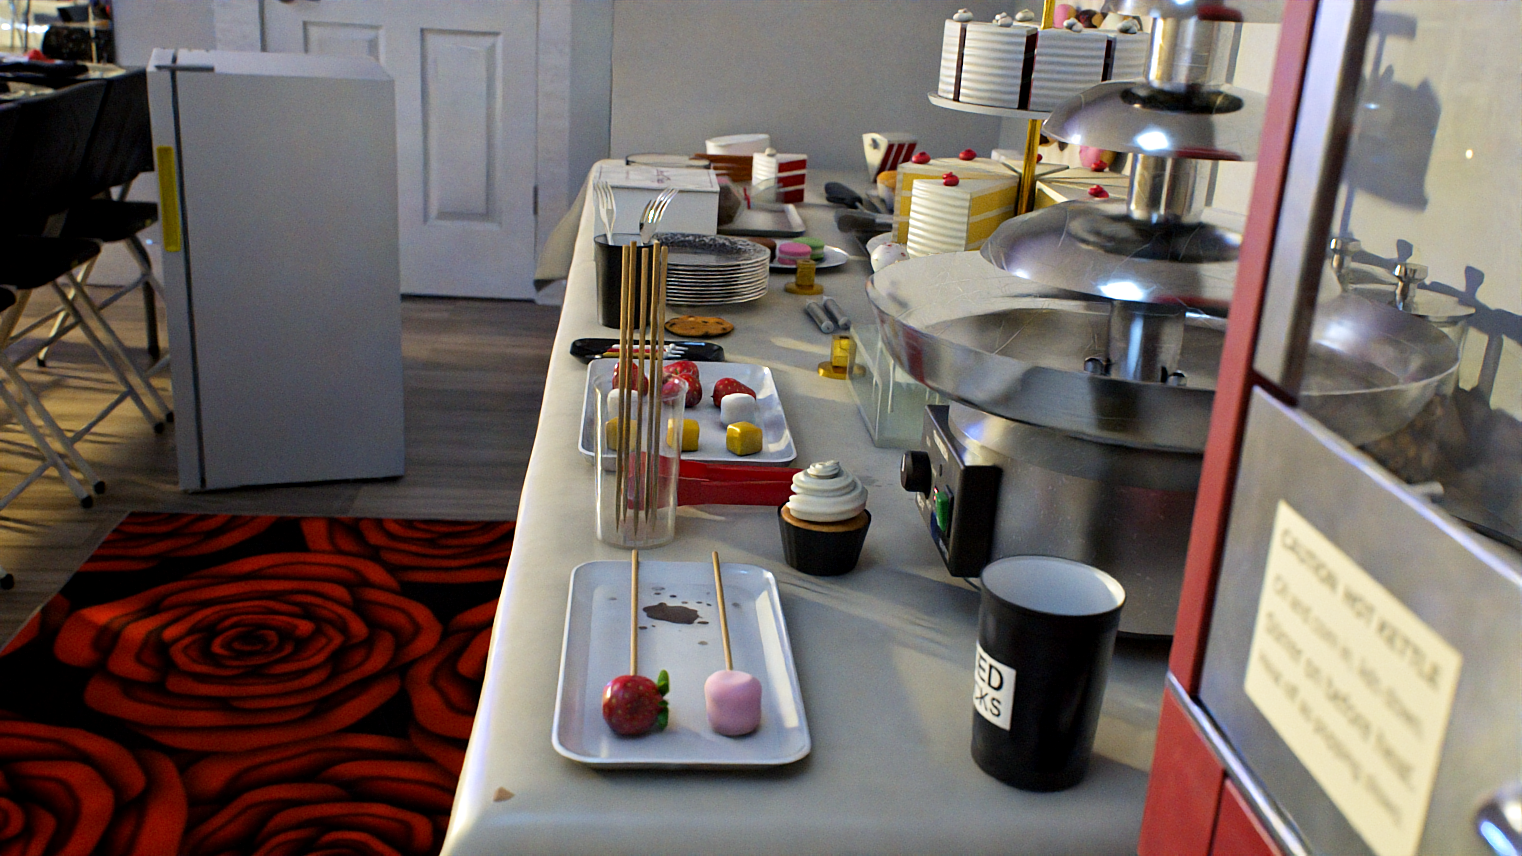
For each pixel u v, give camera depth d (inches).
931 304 39.94
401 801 78.53
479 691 90.22
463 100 177.38
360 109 112.76
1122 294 31.61
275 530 111.69
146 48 172.60
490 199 181.76
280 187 112.64
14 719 84.13
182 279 112.41
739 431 45.11
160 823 75.48
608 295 59.33
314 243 114.86
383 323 118.78
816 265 72.12
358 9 172.99
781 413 48.11
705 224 71.65
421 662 93.34
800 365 56.28
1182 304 31.29
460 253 183.43
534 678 31.49
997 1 105.49
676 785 27.87
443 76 176.28
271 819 76.33
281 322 115.99
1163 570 32.94
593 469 43.93
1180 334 35.27
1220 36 32.77
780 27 104.91
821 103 106.91
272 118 110.83
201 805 77.17
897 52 106.13
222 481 118.54
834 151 108.15
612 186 70.57
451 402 145.21
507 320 176.95
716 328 59.46
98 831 74.56
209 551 107.54
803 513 36.85
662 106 106.11
